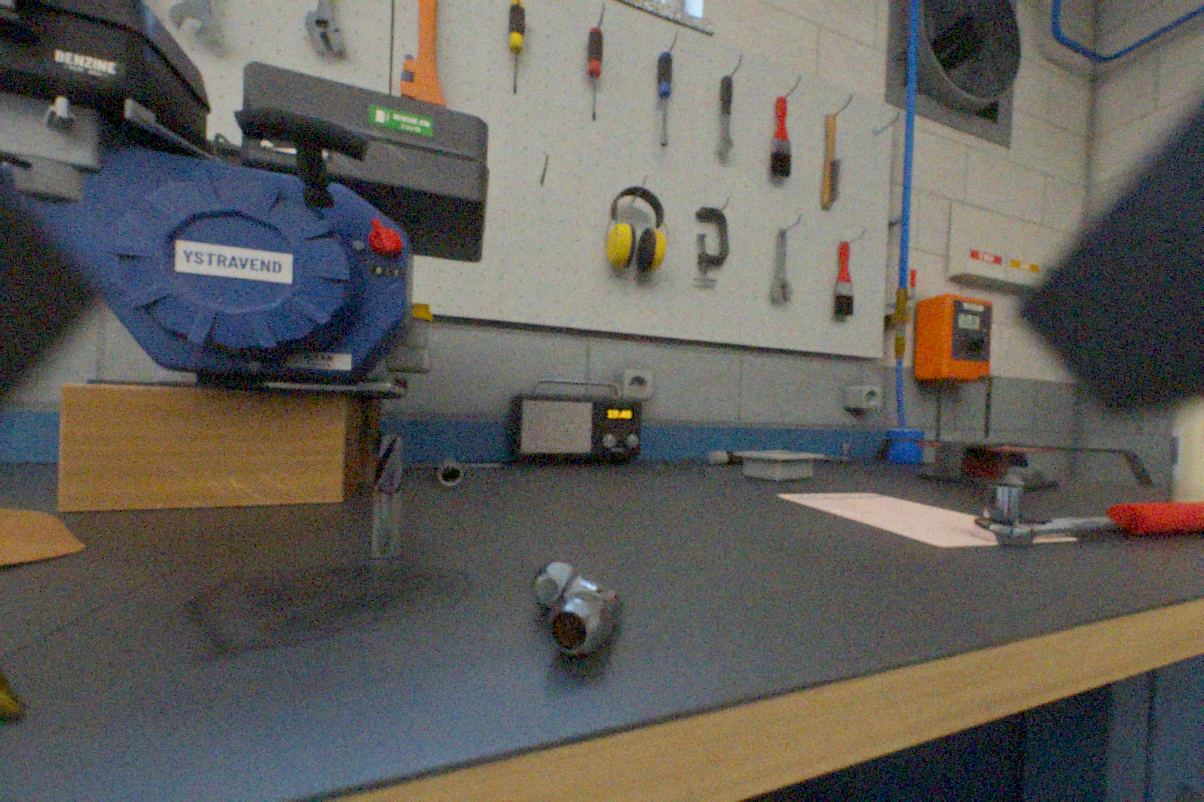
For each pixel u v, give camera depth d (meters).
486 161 0.429
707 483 0.610
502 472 0.662
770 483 0.628
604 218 0.882
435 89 0.732
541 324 0.845
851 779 0.554
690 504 0.456
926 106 1.207
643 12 0.924
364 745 0.116
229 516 0.351
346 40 0.724
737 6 1.001
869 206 1.121
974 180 1.286
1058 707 0.328
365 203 0.383
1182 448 0.535
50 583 0.212
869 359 1.161
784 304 1.037
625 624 0.187
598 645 0.170
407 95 0.718
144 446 0.362
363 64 0.733
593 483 0.580
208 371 0.352
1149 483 0.569
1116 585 0.252
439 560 0.261
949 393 1.269
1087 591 0.242
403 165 0.397
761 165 1.007
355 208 0.380
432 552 0.276
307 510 0.379
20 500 0.386
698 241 0.955
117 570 0.231
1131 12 1.390
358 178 0.386
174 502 0.369
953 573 0.265
